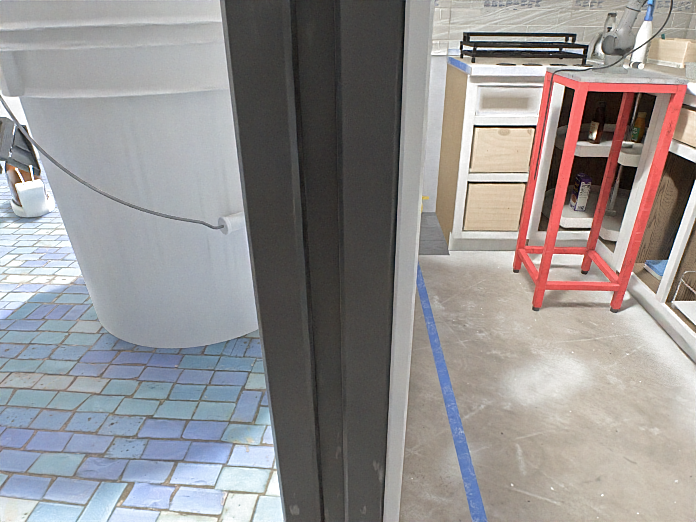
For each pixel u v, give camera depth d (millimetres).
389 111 106
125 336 512
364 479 167
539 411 1442
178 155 404
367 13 97
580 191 2429
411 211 117
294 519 180
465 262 2327
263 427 407
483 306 1973
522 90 2009
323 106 115
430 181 2832
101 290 489
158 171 406
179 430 404
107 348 506
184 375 467
